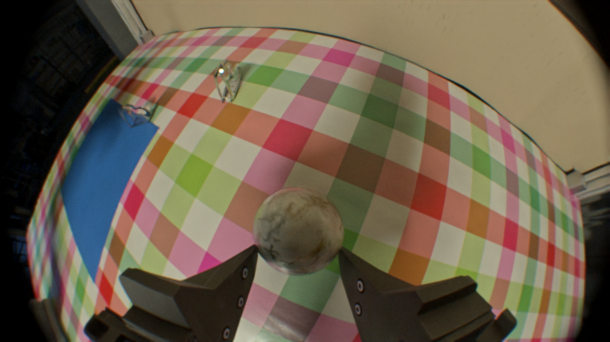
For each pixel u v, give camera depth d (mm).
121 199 166
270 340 115
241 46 266
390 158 178
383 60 240
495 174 166
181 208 163
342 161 178
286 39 266
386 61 239
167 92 235
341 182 170
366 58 241
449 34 166
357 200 164
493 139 187
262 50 256
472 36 148
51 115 1868
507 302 100
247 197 167
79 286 103
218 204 165
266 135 192
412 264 138
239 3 246
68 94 2393
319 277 139
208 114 207
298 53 247
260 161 180
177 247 147
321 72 227
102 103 265
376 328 58
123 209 160
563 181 148
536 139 180
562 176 153
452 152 179
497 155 176
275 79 225
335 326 120
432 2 140
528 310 84
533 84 124
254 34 282
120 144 200
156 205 164
